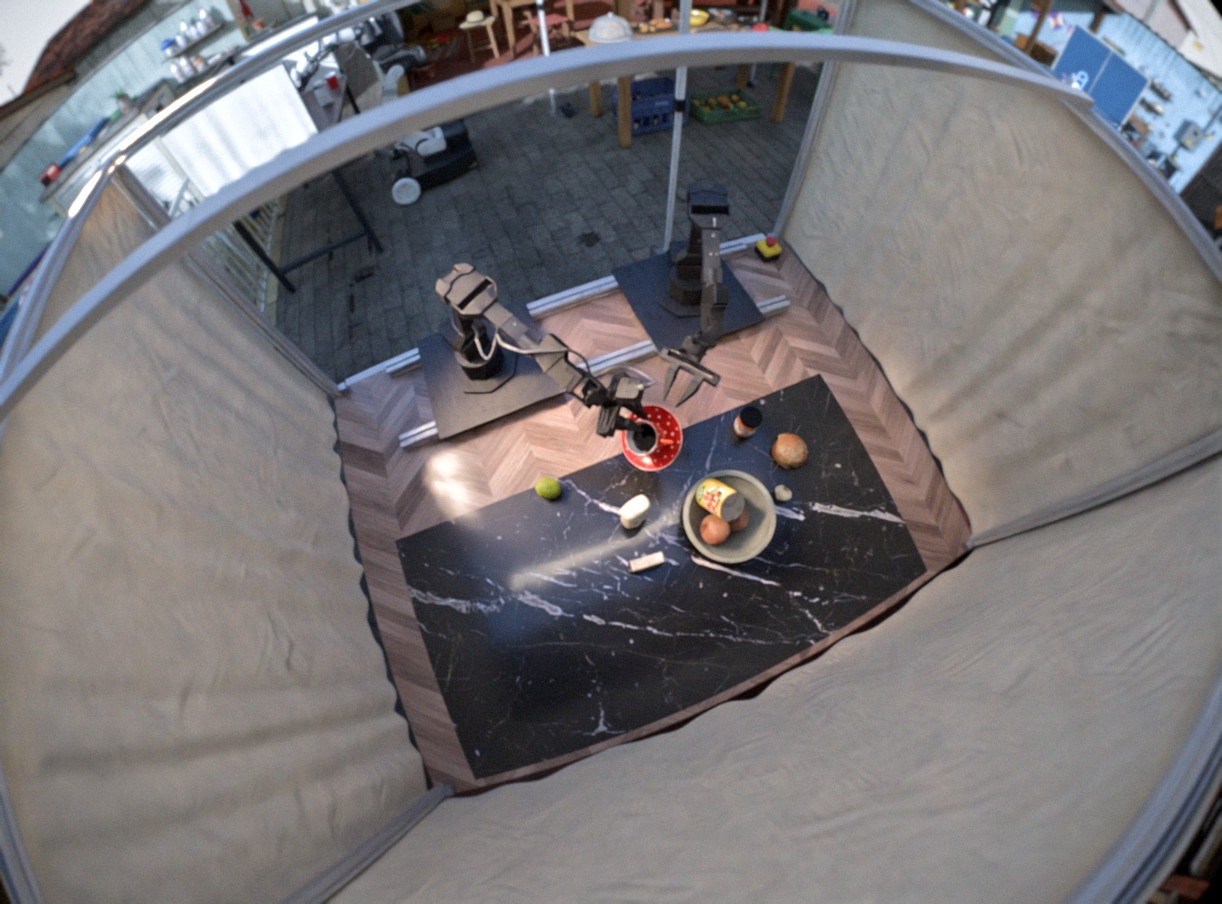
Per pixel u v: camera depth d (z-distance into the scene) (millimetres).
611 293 1459
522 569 1151
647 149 2897
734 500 1053
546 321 1437
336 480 1226
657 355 1368
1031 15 3869
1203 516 266
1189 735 85
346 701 813
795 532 1146
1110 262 470
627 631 1080
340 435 1327
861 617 1046
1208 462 331
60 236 327
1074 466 698
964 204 763
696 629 1071
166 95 2228
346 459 1294
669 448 1058
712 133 2972
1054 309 643
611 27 2236
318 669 782
